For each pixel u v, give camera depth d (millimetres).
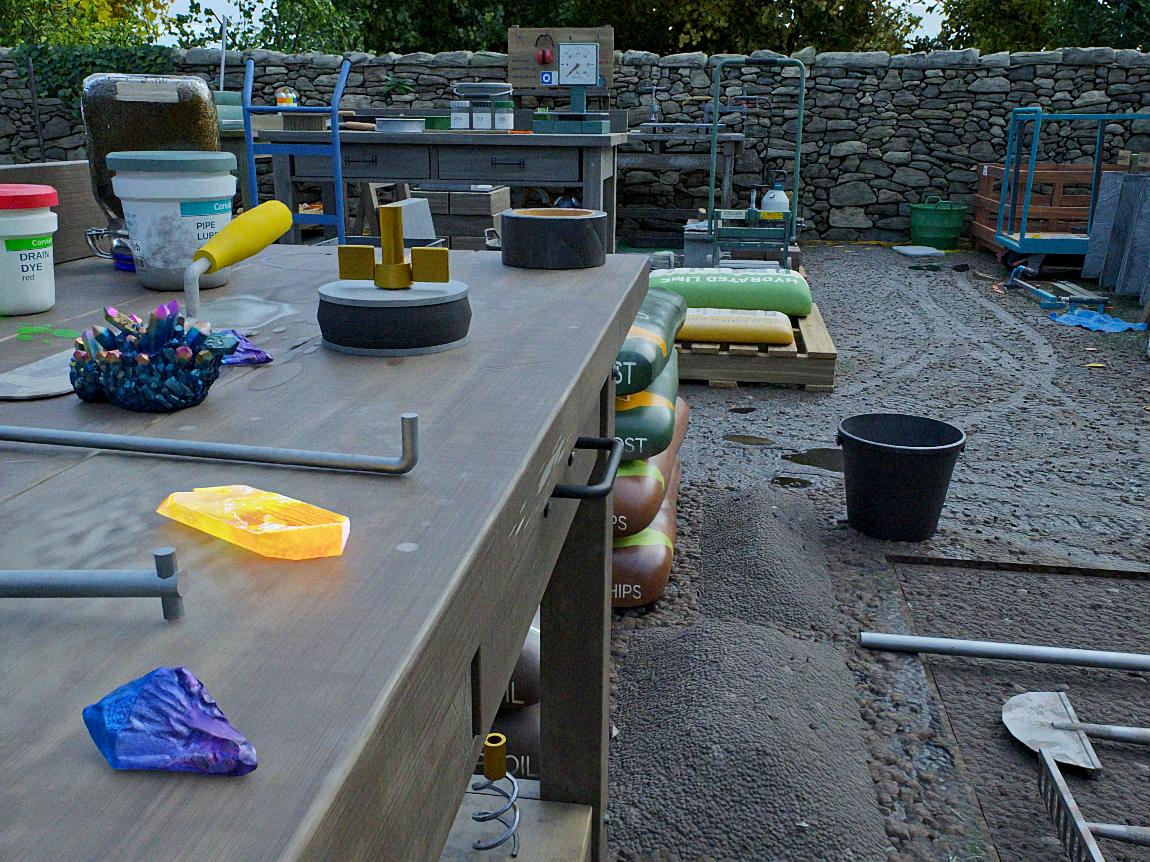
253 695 262
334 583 323
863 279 6172
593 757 1142
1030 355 4243
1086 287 5890
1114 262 5576
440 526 368
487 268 978
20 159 8874
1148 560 2293
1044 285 5943
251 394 537
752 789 1416
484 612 368
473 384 561
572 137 3903
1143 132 7596
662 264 6731
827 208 8018
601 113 4075
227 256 703
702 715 1526
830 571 2215
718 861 1357
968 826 1436
